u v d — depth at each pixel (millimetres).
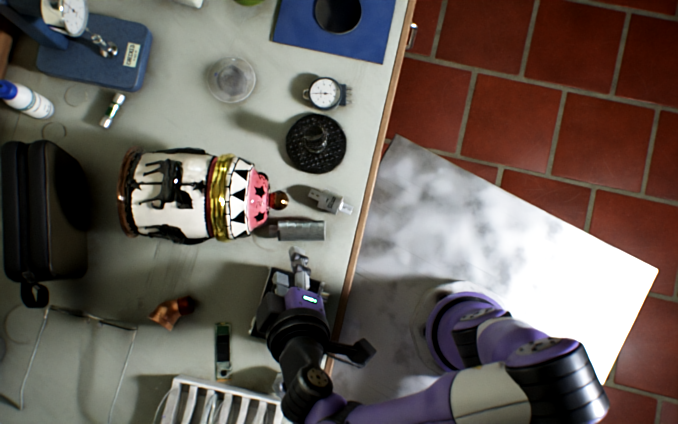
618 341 895
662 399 1592
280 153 846
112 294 821
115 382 808
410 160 925
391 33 868
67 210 766
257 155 845
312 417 533
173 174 710
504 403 448
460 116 1676
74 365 810
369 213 915
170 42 864
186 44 864
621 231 1641
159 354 812
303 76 859
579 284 904
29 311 818
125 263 826
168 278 824
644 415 1585
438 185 920
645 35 1706
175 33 865
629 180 1657
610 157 1664
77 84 856
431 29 1705
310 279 787
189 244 764
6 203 721
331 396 541
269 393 807
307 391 534
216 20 868
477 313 690
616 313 899
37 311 818
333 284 825
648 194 1653
